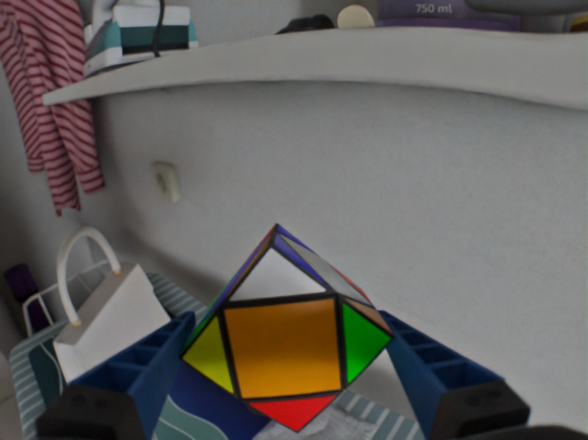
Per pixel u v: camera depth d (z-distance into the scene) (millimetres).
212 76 154
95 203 1073
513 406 61
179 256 732
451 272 335
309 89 365
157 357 90
